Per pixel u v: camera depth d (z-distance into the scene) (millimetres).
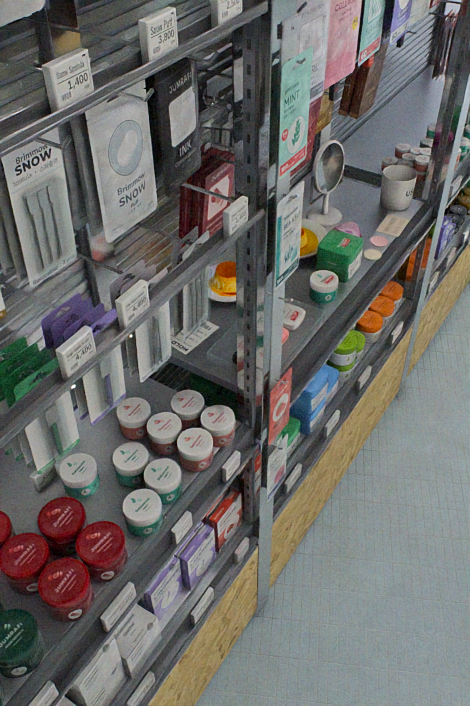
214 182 1189
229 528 1478
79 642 1013
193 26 705
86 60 582
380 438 2276
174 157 868
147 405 1275
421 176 1940
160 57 656
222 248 903
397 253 1731
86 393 916
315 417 1693
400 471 2178
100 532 1068
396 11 1274
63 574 1017
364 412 2025
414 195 1953
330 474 1947
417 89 2409
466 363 2527
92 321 891
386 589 1890
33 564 1029
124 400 1285
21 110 558
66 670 1011
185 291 1021
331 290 1537
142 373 1018
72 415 901
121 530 1070
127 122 759
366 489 2130
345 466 2081
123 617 1077
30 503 1181
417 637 1793
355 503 2093
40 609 1043
